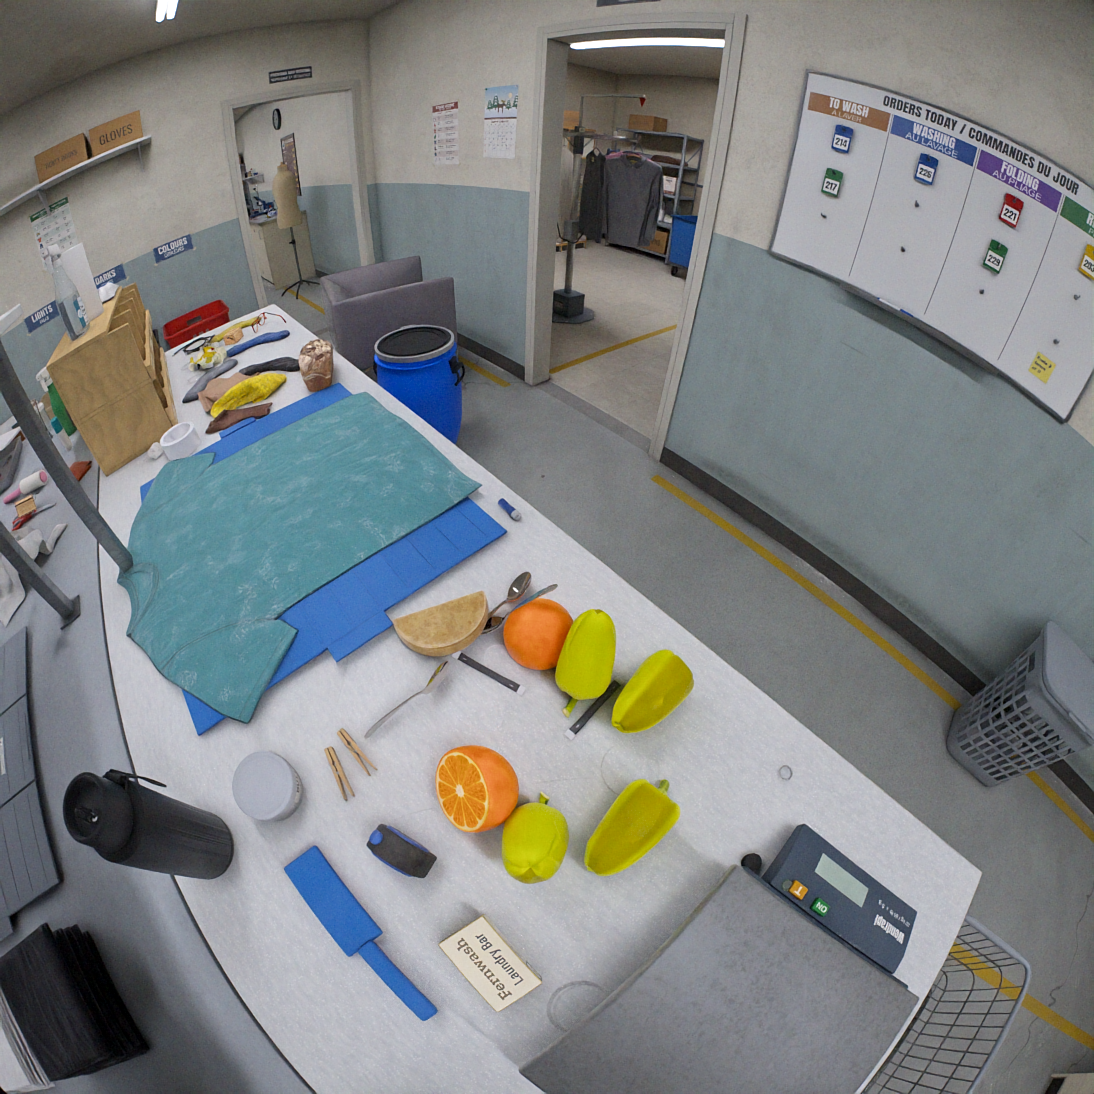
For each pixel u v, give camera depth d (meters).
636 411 2.669
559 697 0.579
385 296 2.113
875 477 1.490
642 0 0.924
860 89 0.730
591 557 0.740
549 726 0.552
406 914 0.381
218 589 0.628
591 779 0.507
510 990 0.313
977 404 1.044
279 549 0.692
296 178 3.790
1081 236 0.479
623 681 0.595
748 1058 0.224
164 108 1.321
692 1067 0.226
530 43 1.340
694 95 3.760
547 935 0.378
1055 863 0.808
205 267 2.321
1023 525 1.052
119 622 0.577
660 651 0.561
